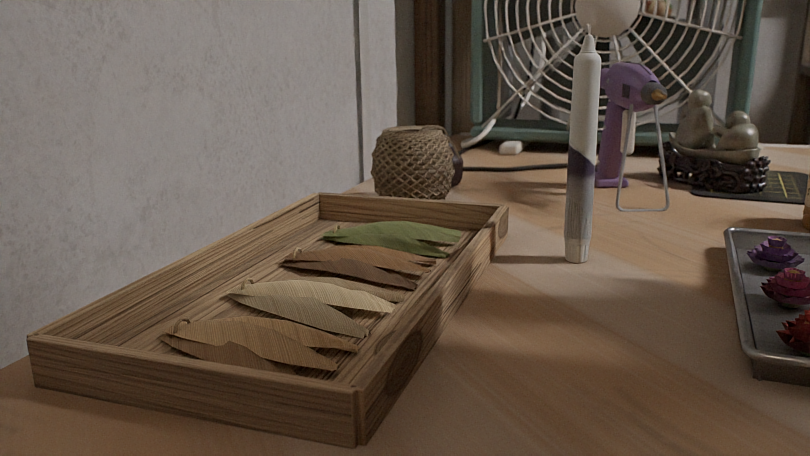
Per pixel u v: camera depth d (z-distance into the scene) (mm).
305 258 542
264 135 763
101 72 527
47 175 488
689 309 464
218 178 685
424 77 1165
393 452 311
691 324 441
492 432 326
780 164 942
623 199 764
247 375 324
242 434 328
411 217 658
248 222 745
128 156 562
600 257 572
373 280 501
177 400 342
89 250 531
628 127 707
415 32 1149
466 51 1255
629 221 677
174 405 344
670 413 339
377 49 1033
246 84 721
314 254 544
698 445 313
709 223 666
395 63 1104
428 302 407
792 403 347
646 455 307
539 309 468
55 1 482
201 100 649
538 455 308
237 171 717
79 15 503
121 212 560
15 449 318
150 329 438
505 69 1201
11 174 461
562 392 361
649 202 749
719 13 1187
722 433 322
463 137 1221
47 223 492
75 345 357
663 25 1008
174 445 320
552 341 419
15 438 327
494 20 1091
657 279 520
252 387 324
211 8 653
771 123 2463
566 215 552
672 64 1003
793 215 689
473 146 1104
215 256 522
